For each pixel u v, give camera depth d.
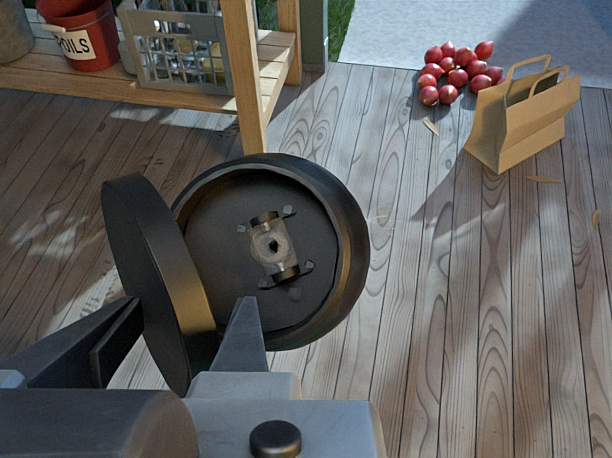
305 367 1.451
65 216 1.806
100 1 1.889
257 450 0.061
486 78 2.049
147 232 0.120
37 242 1.743
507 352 1.450
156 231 0.121
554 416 1.342
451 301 1.552
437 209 1.762
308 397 1.396
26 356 0.108
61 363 0.108
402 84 2.165
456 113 2.046
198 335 0.121
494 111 1.768
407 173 1.866
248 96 1.608
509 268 1.612
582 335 1.471
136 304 0.147
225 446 0.064
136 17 1.616
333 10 2.510
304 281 0.180
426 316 1.525
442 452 1.300
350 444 0.064
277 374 0.090
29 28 1.967
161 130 2.052
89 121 2.100
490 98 1.736
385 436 1.328
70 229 1.771
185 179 1.889
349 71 2.231
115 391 0.050
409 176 1.857
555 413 1.346
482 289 1.572
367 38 2.370
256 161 0.169
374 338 1.490
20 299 1.613
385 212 1.763
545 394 1.376
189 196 0.170
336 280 0.166
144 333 0.165
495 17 2.432
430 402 1.375
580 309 1.520
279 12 1.954
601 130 1.959
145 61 1.852
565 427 1.325
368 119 2.044
